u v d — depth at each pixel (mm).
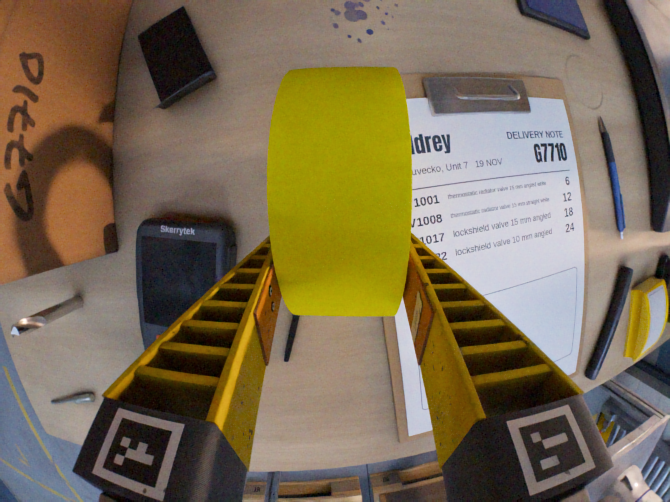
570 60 225
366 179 99
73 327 228
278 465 261
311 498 1163
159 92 200
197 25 201
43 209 130
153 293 203
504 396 66
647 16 160
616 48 224
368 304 126
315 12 208
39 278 218
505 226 237
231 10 202
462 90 213
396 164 98
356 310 132
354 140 99
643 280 268
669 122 183
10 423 1157
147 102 208
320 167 99
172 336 76
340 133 99
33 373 231
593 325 266
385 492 1170
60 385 235
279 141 100
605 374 281
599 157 241
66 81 134
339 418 256
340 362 248
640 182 249
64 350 230
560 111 226
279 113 102
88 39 144
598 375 279
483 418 53
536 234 240
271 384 247
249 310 86
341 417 256
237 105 215
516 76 221
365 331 245
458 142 225
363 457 265
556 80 223
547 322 253
